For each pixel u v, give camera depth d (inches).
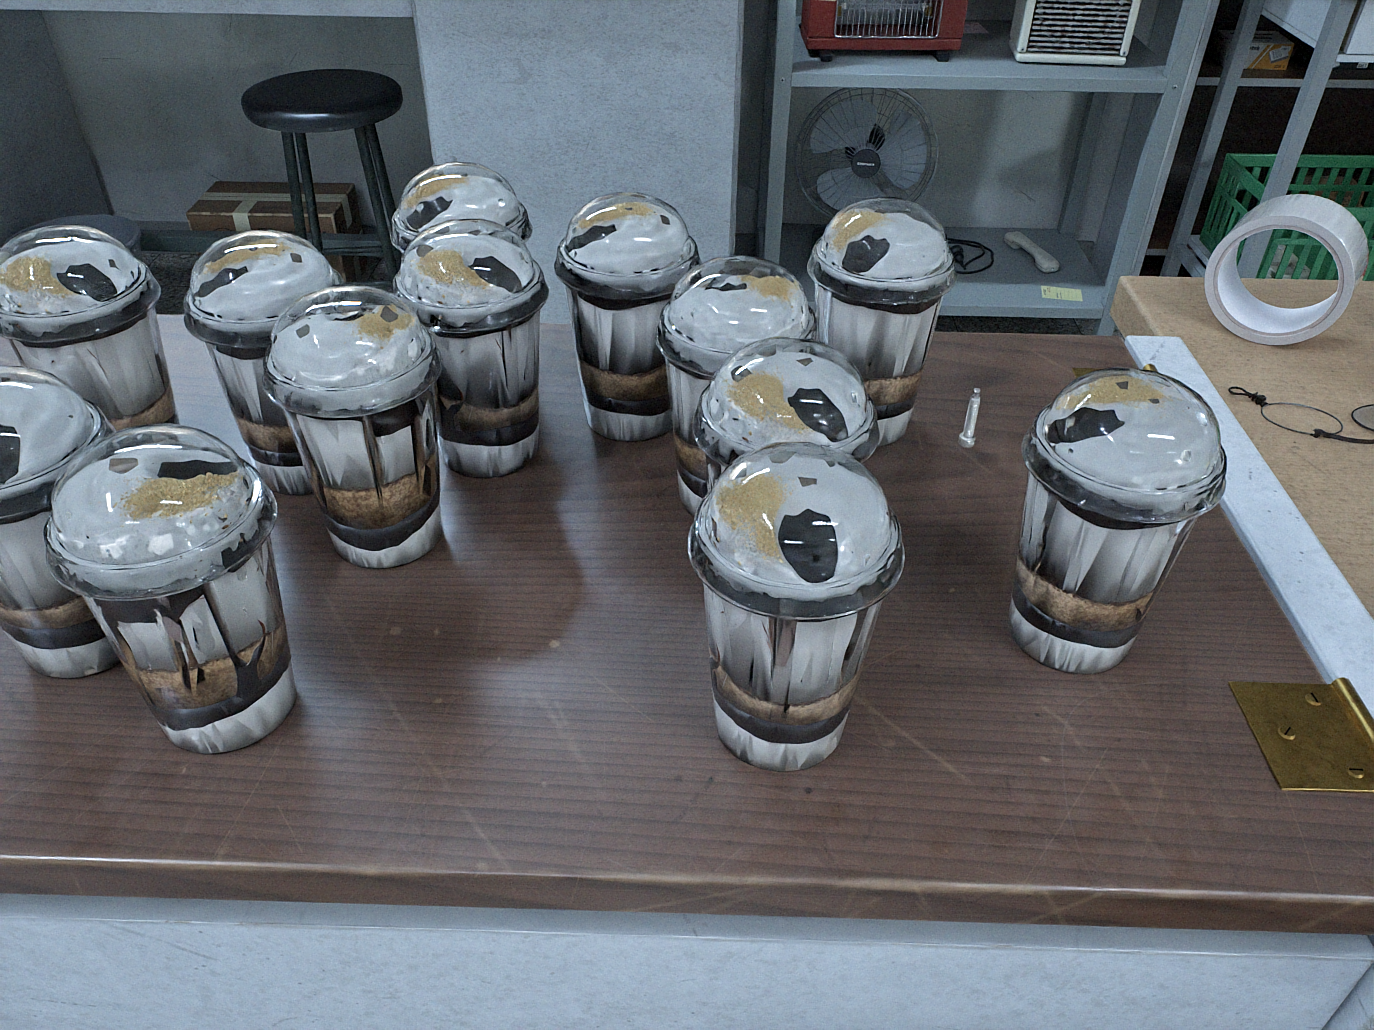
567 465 24.32
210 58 102.84
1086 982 18.40
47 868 16.28
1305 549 22.25
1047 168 107.20
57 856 16.24
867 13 88.97
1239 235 29.61
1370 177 106.44
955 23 86.25
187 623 15.70
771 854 16.39
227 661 16.53
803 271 101.65
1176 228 98.29
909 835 16.68
